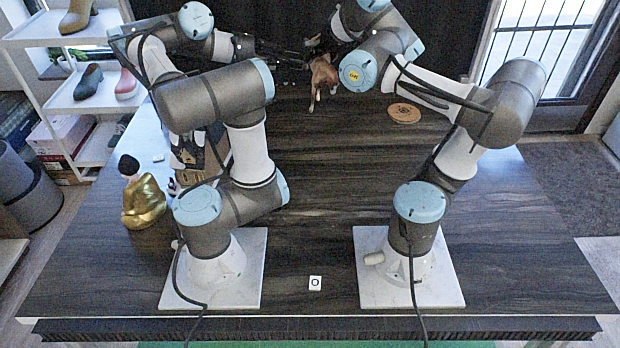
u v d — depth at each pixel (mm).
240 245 843
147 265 853
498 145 533
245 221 740
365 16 650
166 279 825
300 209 959
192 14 681
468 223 909
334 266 834
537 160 2213
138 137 1206
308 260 847
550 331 720
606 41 2002
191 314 764
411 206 665
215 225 699
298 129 1208
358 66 575
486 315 745
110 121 2245
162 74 576
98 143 2092
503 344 1466
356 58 571
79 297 800
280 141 1166
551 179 2097
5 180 1807
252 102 595
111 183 1054
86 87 1822
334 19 729
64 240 913
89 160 1987
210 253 737
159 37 673
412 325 735
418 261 740
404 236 688
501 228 894
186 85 549
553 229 887
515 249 851
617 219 1879
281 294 789
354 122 1226
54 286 822
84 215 970
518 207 940
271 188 728
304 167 1075
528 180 1007
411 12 1257
